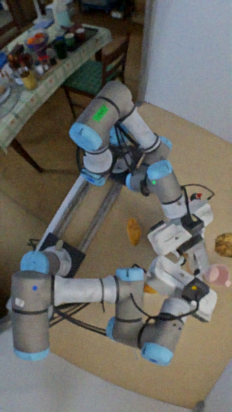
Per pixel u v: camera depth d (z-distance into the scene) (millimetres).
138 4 2282
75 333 661
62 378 506
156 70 736
